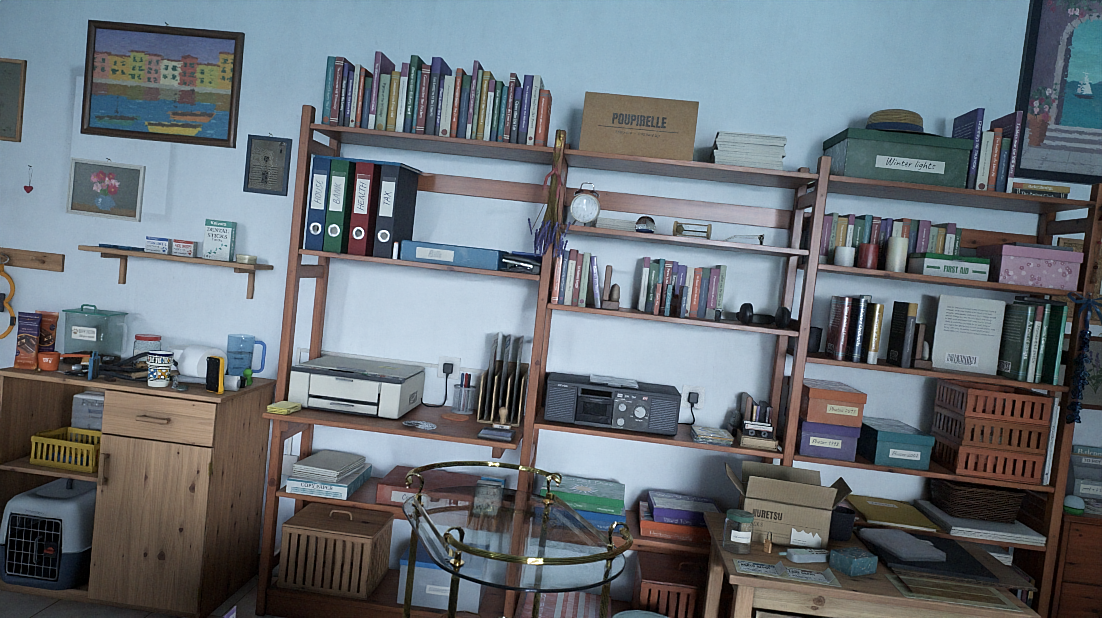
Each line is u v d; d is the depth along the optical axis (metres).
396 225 2.710
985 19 2.807
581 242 2.944
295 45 2.990
